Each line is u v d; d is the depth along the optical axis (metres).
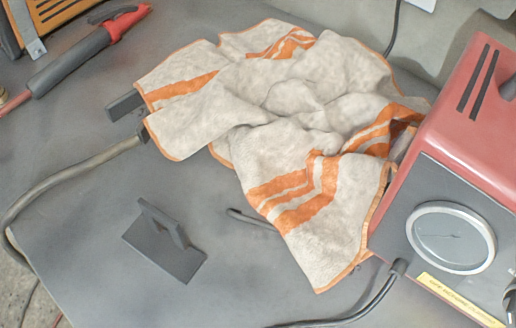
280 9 0.585
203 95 0.394
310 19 0.557
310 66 0.402
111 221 0.339
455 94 0.213
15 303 0.936
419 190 0.218
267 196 0.317
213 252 0.324
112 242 0.325
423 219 0.231
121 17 0.511
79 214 0.342
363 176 0.318
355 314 0.276
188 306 0.291
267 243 0.331
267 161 0.340
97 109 0.434
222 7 0.583
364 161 0.319
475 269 0.212
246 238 0.334
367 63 0.434
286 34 0.501
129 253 0.319
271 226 0.310
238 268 0.315
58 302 0.282
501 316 0.226
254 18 0.561
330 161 0.338
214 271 0.313
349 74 0.430
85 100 0.444
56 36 0.547
